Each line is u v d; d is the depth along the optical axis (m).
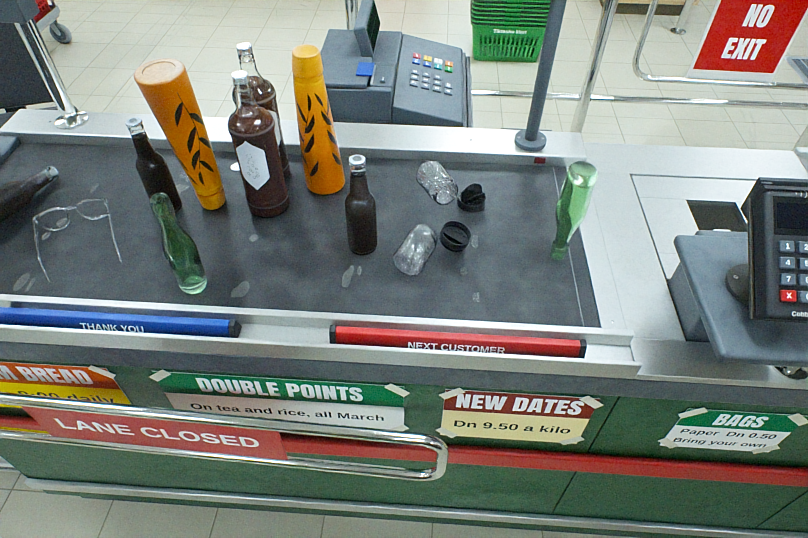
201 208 1.102
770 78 2.132
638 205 1.117
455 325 0.880
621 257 1.017
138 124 0.953
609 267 1.000
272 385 0.966
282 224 1.072
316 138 1.037
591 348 0.883
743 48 2.059
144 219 1.079
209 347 0.872
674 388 0.871
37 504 1.548
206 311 0.896
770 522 1.283
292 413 1.037
